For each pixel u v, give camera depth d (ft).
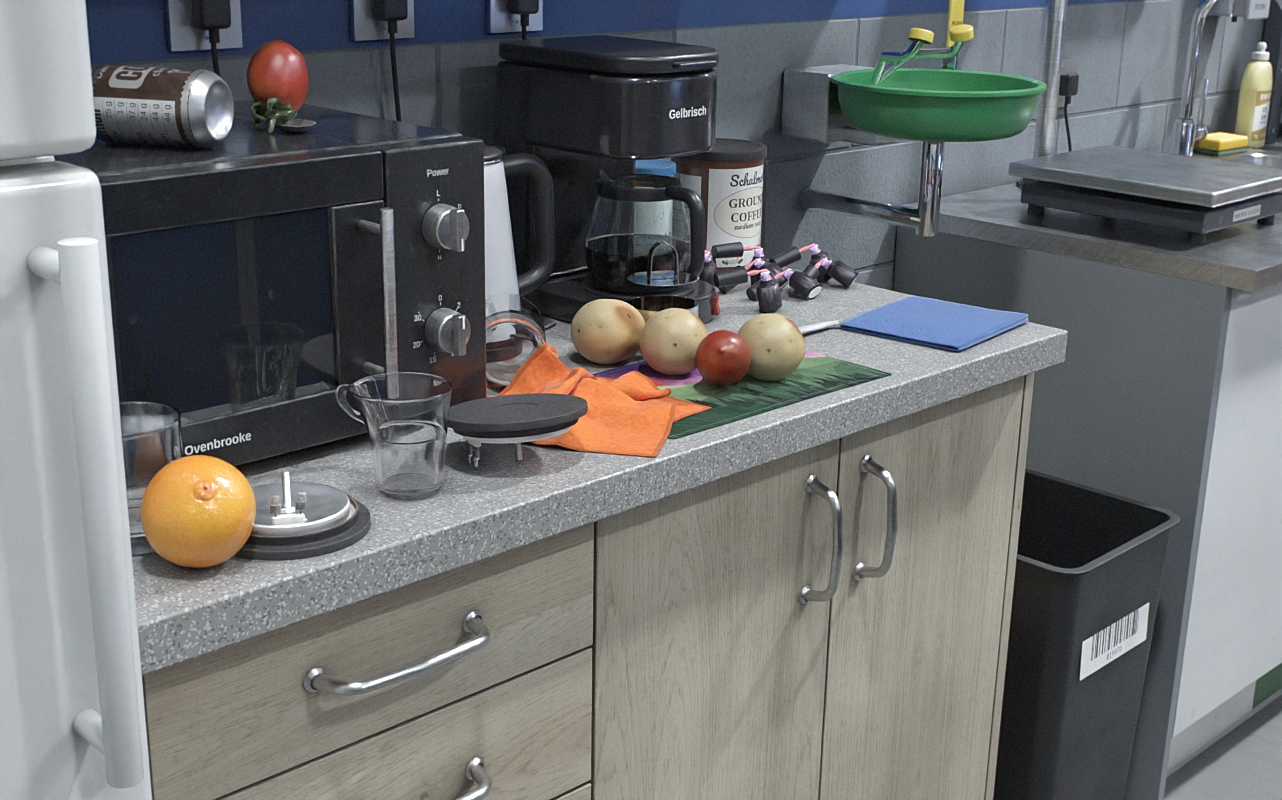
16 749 3.261
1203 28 10.677
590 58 5.819
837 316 6.399
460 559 4.272
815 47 7.941
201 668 3.928
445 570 4.243
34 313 3.075
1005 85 7.694
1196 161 8.600
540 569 4.684
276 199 4.375
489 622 4.587
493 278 5.637
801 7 7.796
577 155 6.328
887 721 6.236
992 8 8.922
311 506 4.173
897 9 8.327
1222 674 8.508
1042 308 8.198
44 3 2.951
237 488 3.860
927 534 6.128
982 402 6.187
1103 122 10.049
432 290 4.828
